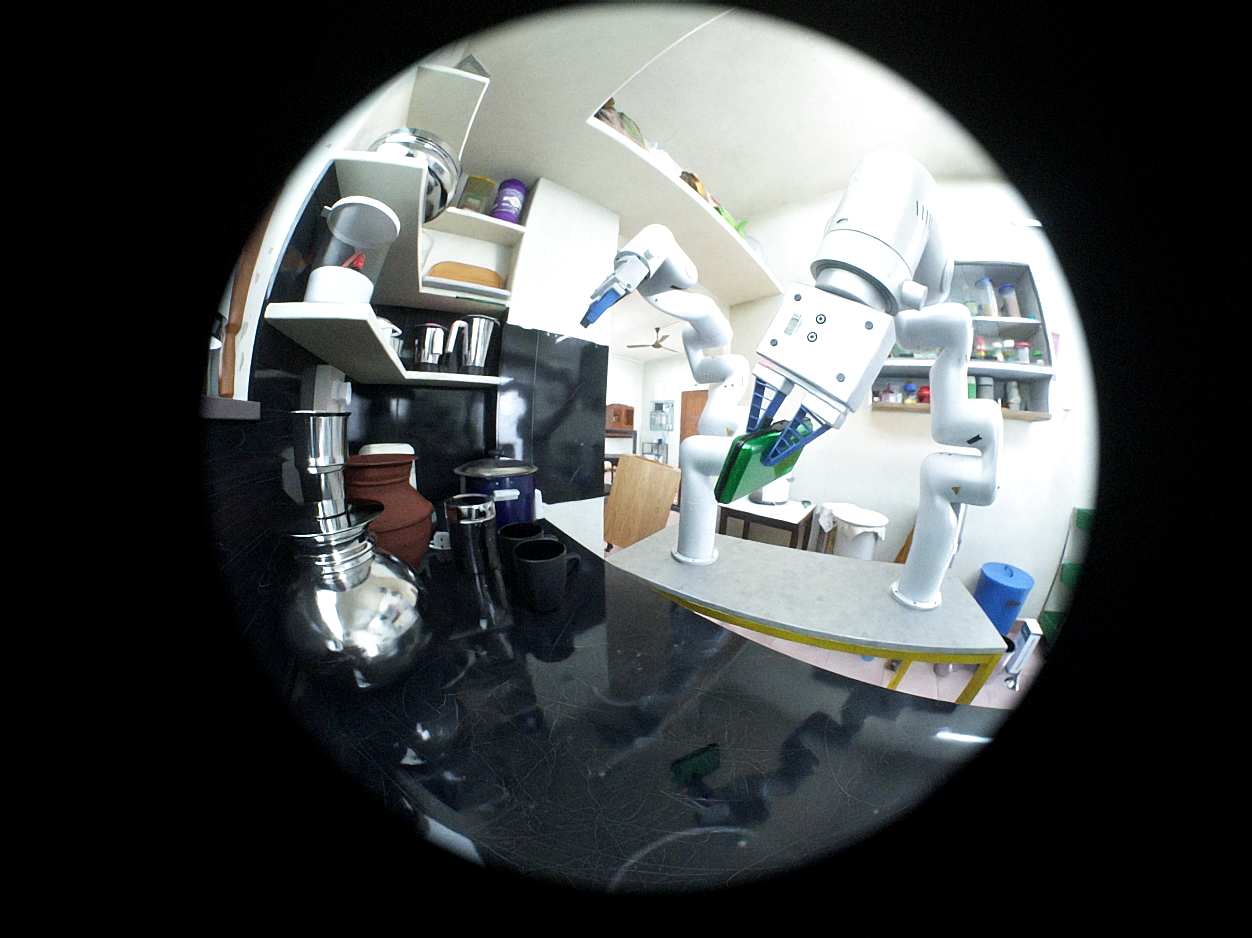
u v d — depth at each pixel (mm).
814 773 100
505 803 75
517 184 662
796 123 706
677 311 604
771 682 231
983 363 601
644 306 3810
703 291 1698
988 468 233
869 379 141
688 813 87
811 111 583
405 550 326
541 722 174
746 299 1812
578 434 989
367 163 114
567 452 962
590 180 764
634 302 3677
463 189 587
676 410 6618
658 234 405
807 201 1328
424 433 705
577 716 190
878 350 124
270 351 113
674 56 412
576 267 900
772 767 120
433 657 215
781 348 176
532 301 805
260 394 107
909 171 66
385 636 138
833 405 157
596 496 1066
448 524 432
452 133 256
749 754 140
